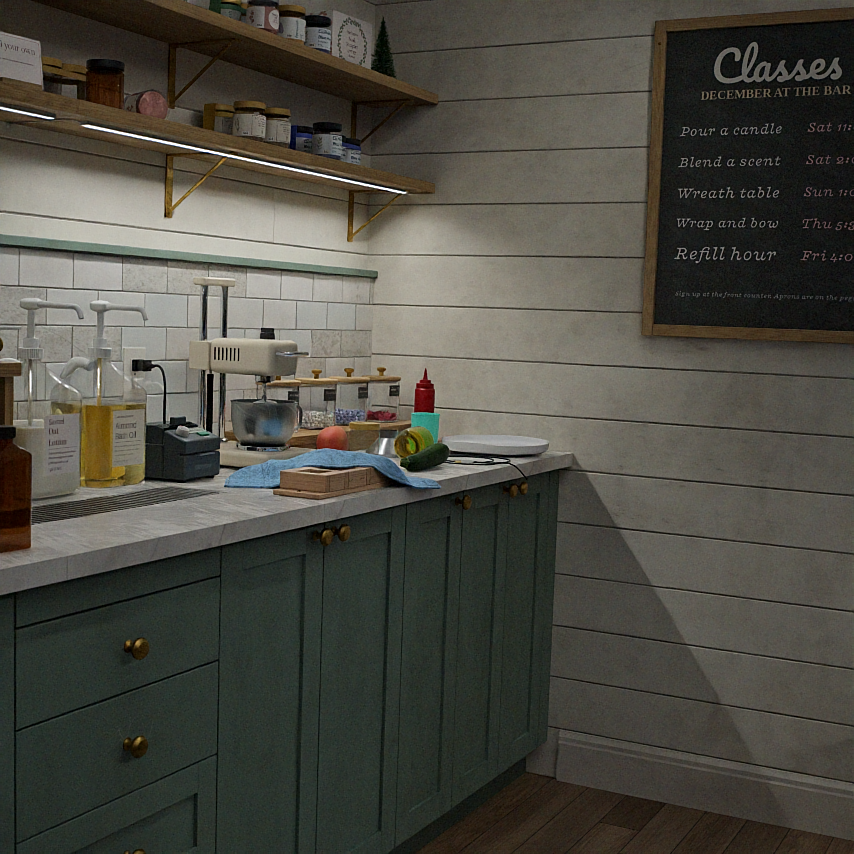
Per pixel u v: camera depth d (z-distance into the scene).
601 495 3.399
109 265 2.704
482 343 3.537
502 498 3.128
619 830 3.154
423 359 3.625
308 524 2.295
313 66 3.067
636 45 3.285
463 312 3.559
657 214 3.262
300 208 3.372
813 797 3.167
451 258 3.567
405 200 3.624
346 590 2.515
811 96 3.076
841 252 3.065
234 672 2.186
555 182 3.410
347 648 2.534
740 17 3.134
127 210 2.779
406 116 3.608
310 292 3.395
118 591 1.909
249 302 3.156
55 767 1.813
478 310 3.537
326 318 3.474
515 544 3.219
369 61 3.332
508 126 3.464
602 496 3.398
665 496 3.317
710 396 3.247
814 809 3.167
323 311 3.458
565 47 3.375
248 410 2.787
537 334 3.459
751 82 3.142
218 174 3.053
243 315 3.138
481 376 3.544
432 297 3.601
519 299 3.478
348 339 3.583
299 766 2.395
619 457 3.369
